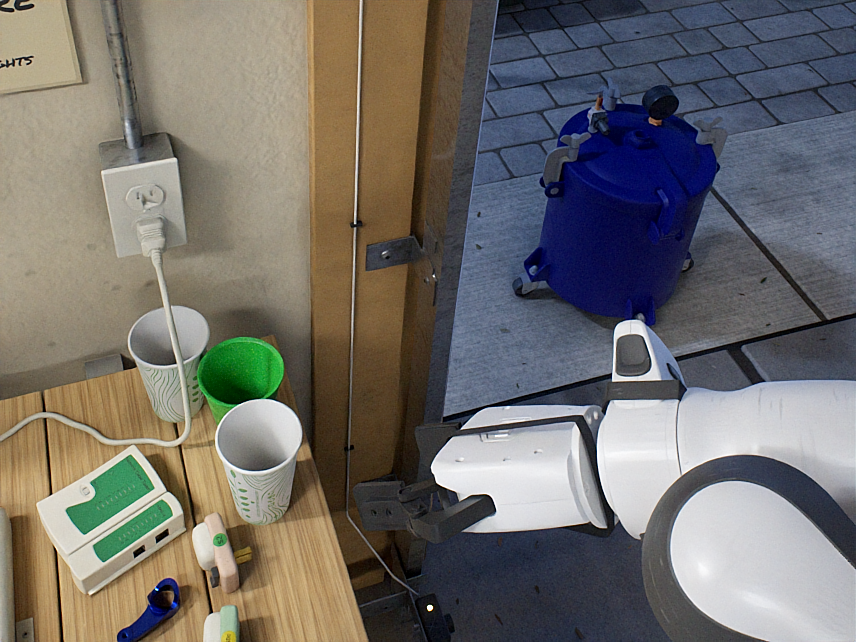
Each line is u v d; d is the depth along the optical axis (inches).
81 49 36.18
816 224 96.04
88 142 38.82
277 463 40.40
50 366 45.94
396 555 62.67
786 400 23.29
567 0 124.25
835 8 124.86
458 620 66.60
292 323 49.54
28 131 37.67
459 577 68.69
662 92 79.30
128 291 44.53
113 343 46.32
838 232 95.36
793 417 22.88
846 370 83.33
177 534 38.92
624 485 24.35
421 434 30.94
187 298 46.02
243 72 39.03
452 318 46.76
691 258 89.76
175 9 36.35
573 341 84.10
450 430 30.42
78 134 38.44
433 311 46.45
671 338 84.85
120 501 38.91
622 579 69.18
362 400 54.29
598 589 68.58
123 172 37.70
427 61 41.45
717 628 18.50
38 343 44.78
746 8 124.26
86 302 44.14
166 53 37.39
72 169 39.39
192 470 41.12
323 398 53.02
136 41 36.68
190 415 40.40
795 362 83.65
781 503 18.99
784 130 106.53
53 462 41.21
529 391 80.13
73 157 39.04
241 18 37.46
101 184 40.30
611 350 83.59
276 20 38.01
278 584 37.80
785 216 96.67
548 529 71.54
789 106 109.83
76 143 38.67
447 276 44.62
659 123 81.23
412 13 38.90
